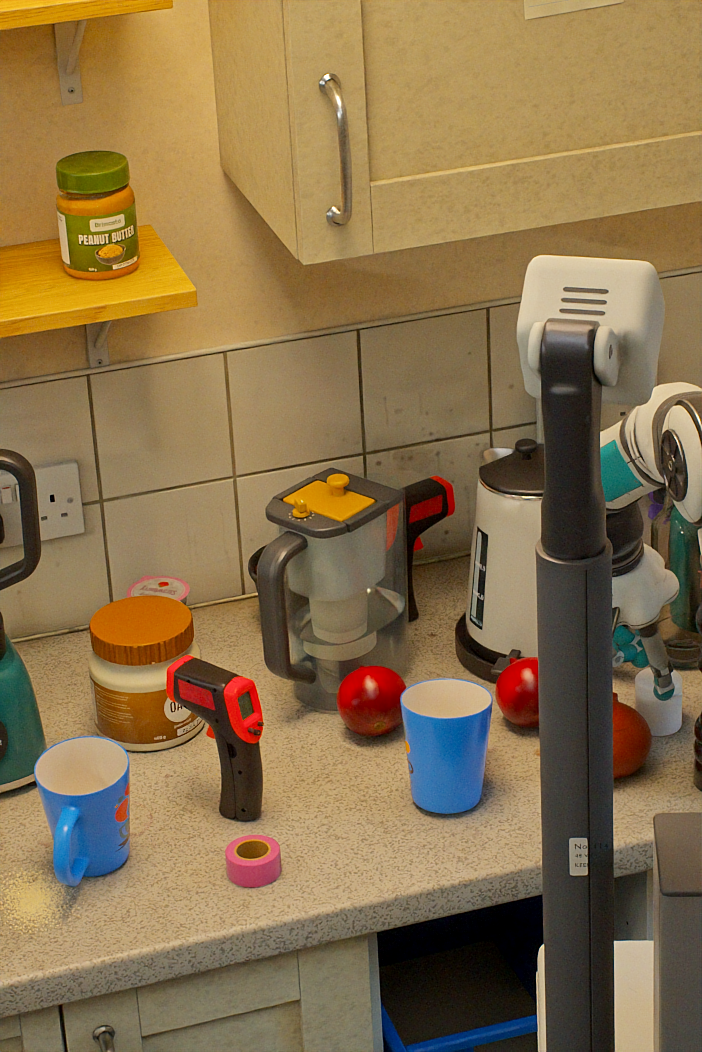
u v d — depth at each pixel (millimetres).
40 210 2703
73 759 2493
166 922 2411
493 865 2467
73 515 2841
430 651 2832
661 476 2158
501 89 2468
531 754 2637
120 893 2456
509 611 2733
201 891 2452
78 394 2794
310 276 2827
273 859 2451
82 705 2766
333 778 2615
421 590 2956
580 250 2914
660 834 1858
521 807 2552
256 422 2872
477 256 2878
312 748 2667
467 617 2796
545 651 1794
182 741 2682
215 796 2596
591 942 1892
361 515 2630
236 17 2553
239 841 2478
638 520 2471
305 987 2476
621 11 2472
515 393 2956
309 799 2583
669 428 2057
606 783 1840
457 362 2917
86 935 2400
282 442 2892
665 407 2137
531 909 2935
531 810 2547
